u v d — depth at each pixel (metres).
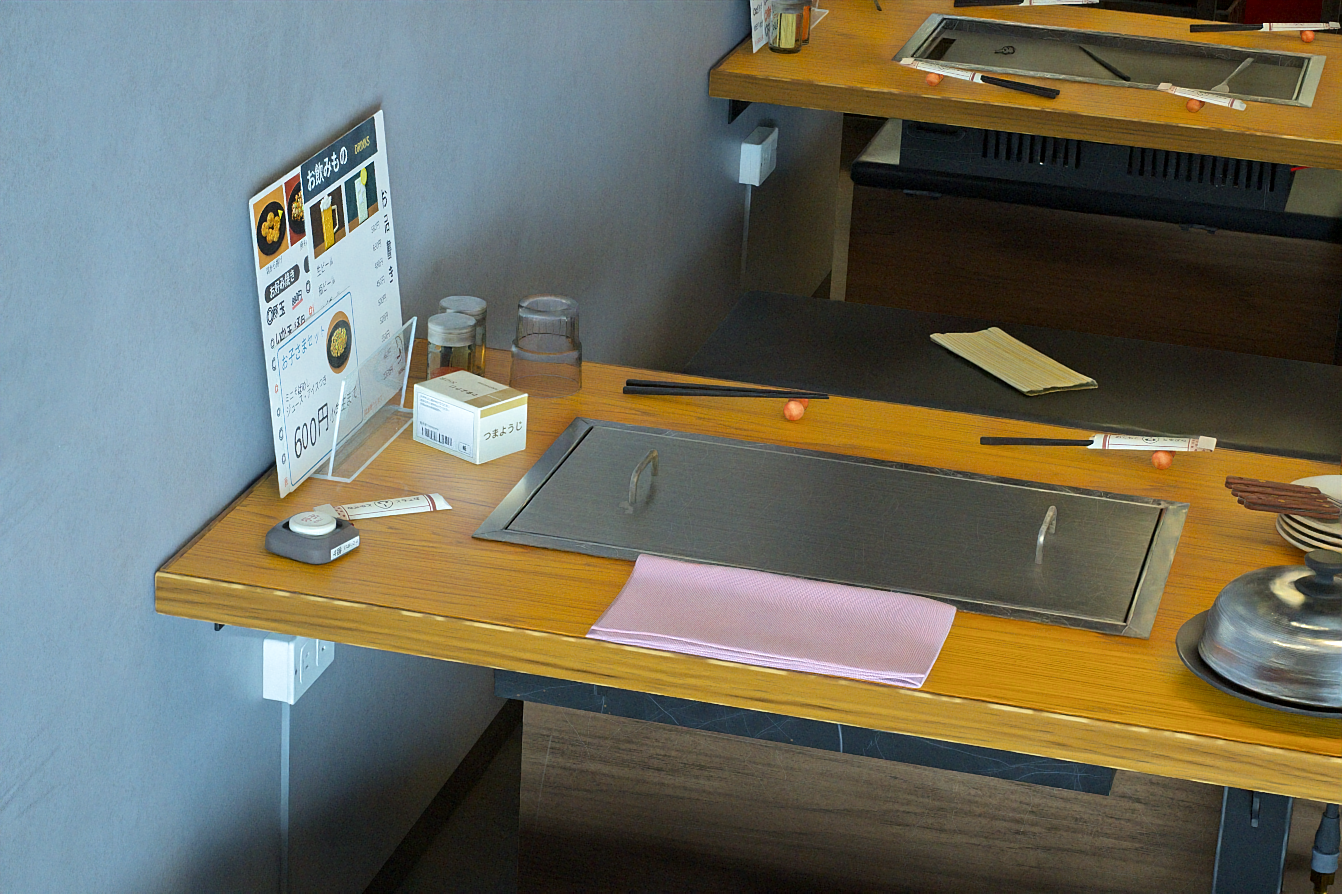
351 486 3.072
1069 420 4.168
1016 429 3.322
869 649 2.760
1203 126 4.561
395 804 3.697
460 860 3.829
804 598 2.845
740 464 3.171
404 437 3.205
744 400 3.362
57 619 2.669
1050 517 2.997
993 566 2.955
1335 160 4.524
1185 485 3.193
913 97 4.655
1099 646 2.805
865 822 3.406
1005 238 5.301
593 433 3.232
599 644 2.758
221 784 3.115
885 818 3.398
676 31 4.510
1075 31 5.077
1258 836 3.012
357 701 3.502
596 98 4.135
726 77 4.720
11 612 2.577
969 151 4.867
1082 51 5.024
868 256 5.375
